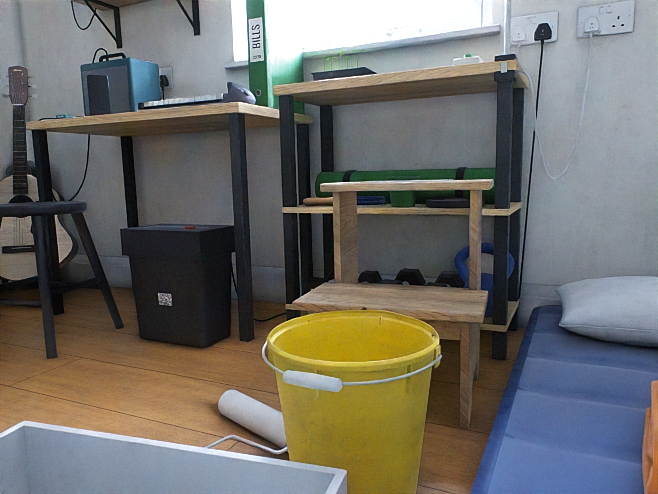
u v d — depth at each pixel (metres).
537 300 1.700
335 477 0.631
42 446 0.783
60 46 2.505
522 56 1.639
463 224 1.788
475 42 1.693
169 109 1.643
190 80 2.203
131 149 2.341
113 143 2.443
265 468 0.669
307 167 1.956
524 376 1.081
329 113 1.881
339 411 0.738
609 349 1.203
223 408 1.109
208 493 0.702
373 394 0.731
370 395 0.731
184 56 2.200
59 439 0.770
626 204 1.570
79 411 1.186
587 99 1.578
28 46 2.601
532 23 1.607
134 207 2.369
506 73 1.324
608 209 1.593
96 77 1.861
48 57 2.551
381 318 0.971
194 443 1.030
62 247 2.319
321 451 0.766
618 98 1.543
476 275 1.195
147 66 2.076
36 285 2.539
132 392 1.283
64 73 2.519
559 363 1.147
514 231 1.652
